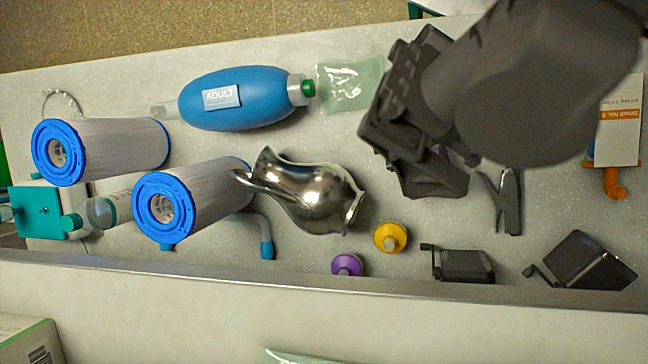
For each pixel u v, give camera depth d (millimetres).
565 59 119
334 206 599
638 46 114
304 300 342
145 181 564
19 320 449
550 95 131
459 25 607
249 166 767
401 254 723
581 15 120
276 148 744
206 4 1647
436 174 261
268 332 361
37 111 897
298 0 1535
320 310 340
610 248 618
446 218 684
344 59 670
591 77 119
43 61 1970
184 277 367
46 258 435
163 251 882
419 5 680
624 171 587
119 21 1786
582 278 535
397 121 256
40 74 869
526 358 297
